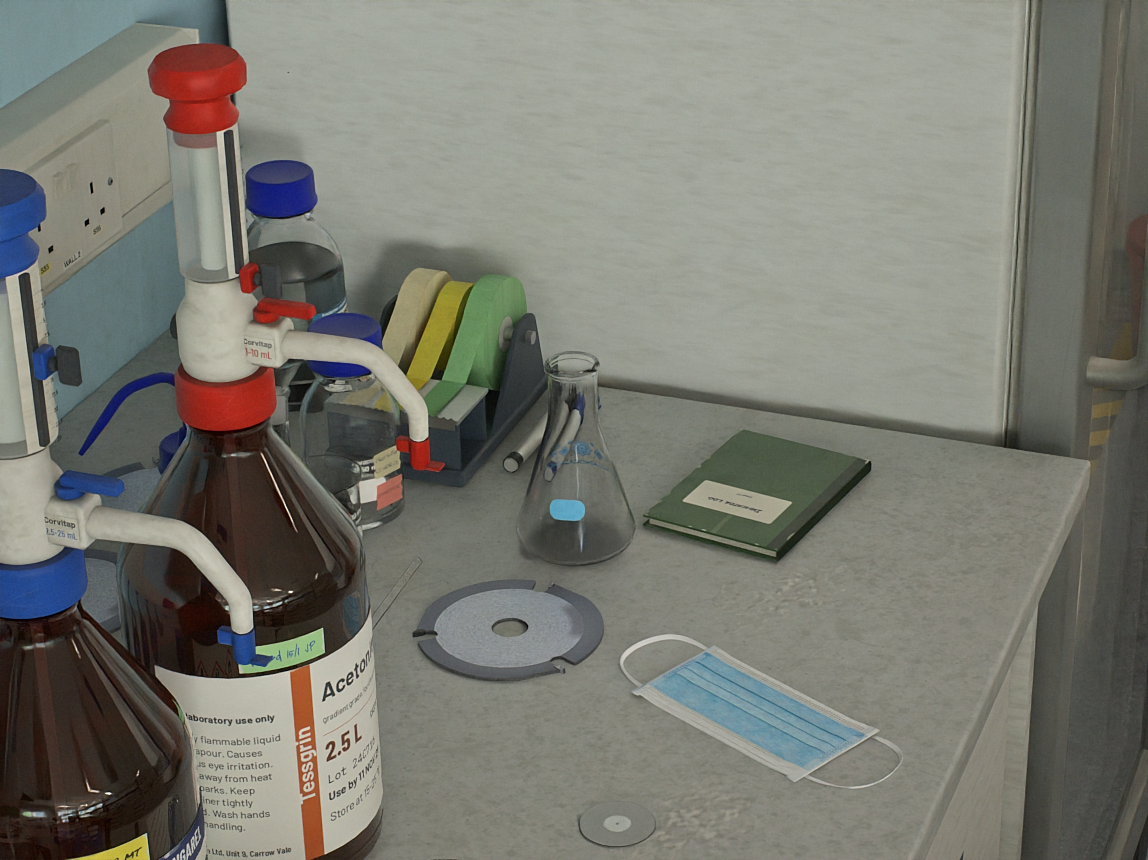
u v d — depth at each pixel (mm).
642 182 2023
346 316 1864
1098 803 2742
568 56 1999
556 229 2068
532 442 1974
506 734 1654
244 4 2081
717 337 2058
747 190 1994
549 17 1991
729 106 1970
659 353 2083
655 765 1621
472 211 2088
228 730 1453
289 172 2001
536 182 2056
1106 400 2665
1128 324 2634
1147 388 2653
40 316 1207
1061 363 1963
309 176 1994
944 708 1669
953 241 1952
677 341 2073
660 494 1921
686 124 1989
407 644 1750
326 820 1497
